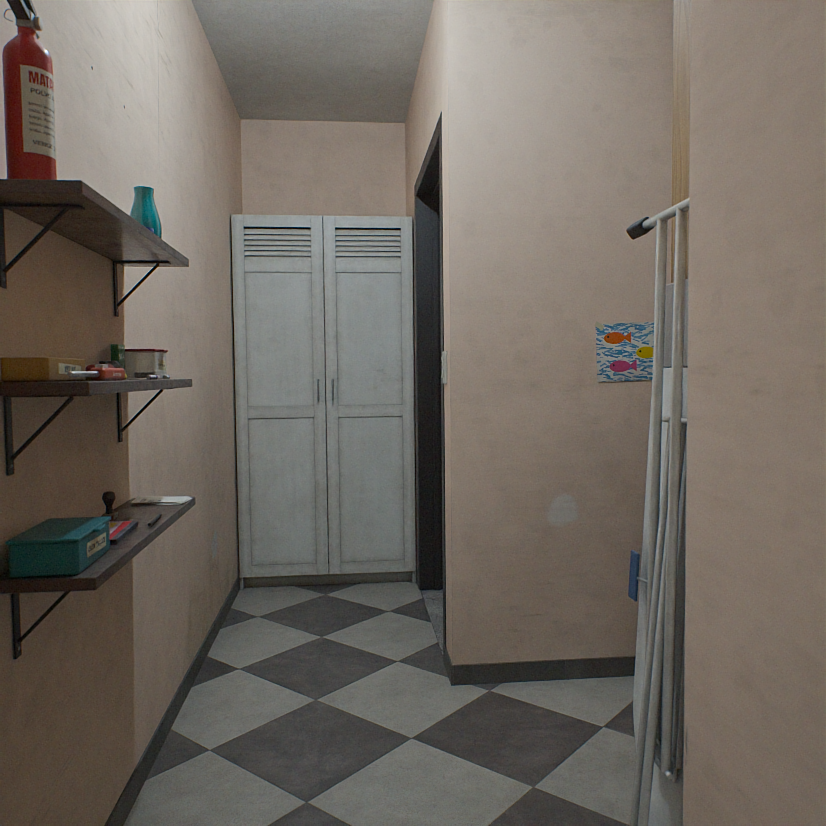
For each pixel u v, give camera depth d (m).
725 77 0.991
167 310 2.406
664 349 1.482
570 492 2.657
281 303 3.777
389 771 2.078
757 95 0.916
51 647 1.430
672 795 1.362
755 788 0.944
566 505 2.657
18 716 1.283
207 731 2.322
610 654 2.705
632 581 1.511
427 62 3.133
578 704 2.485
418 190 3.604
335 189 4.279
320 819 1.857
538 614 2.669
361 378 3.838
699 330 1.075
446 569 2.772
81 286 1.623
